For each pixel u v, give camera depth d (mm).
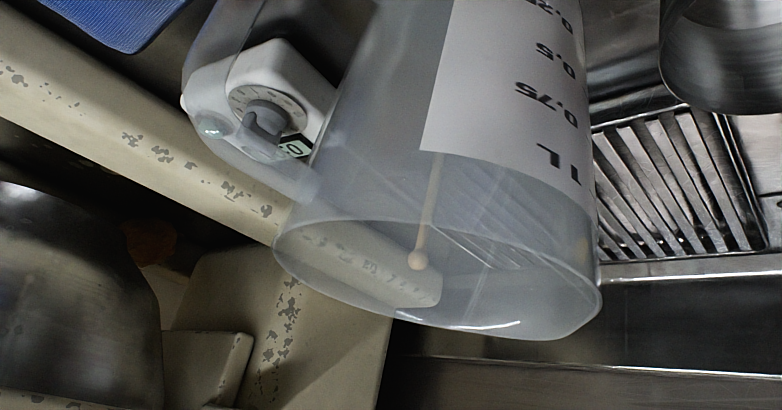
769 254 428
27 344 331
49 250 374
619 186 369
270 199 434
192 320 625
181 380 530
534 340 542
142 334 423
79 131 350
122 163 386
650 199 346
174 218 640
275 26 293
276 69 280
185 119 387
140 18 287
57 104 327
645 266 492
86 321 371
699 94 220
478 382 587
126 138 356
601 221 423
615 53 263
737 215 341
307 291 539
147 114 364
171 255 681
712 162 293
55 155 528
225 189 408
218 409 450
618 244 419
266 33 299
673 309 468
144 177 403
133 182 555
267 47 286
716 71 226
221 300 602
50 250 375
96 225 445
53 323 350
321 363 537
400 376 664
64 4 294
